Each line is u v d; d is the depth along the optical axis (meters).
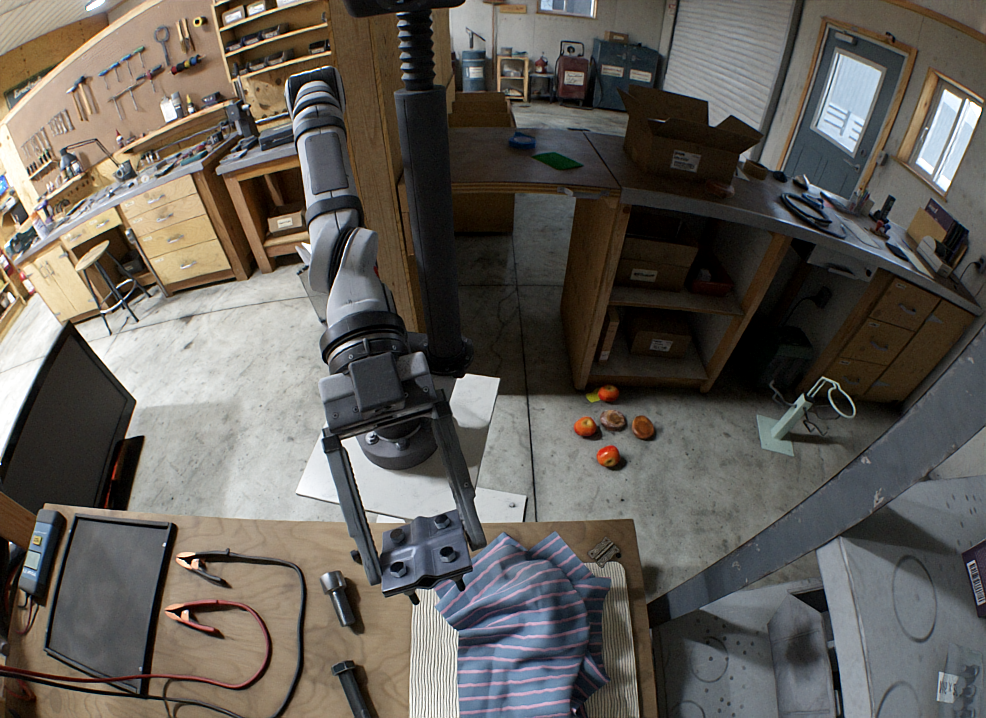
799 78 1.842
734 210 0.984
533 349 1.928
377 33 0.615
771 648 0.488
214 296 2.269
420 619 0.463
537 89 4.800
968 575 0.180
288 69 1.600
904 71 0.843
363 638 0.452
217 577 0.467
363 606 0.472
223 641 0.438
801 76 1.808
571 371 1.858
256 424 1.716
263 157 1.656
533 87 4.773
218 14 1.061
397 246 1.149
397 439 0.716
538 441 1.663
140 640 0.420
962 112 0.631
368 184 0.962
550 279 2.226
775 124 2.389
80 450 1.287
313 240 0.288
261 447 1.652
